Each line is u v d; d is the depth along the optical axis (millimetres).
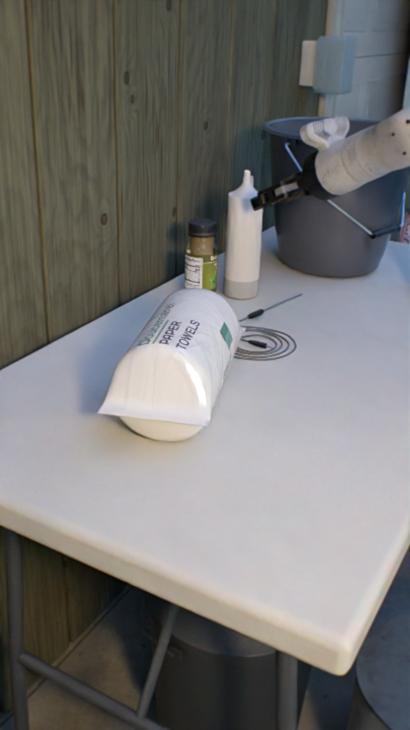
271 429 909
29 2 981
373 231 1374
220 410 949
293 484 805
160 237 1427
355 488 801
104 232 1262
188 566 682
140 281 1403
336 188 1060
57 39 1045
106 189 1236
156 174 1359
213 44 1422
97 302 1295
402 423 932
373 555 702
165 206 1415
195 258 1271
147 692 1024
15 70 989
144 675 1462
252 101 1626
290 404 969
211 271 1286
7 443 863
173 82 1333
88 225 1217
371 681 1101
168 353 817
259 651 1066
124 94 1214
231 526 736
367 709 1079
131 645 1531
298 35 1752
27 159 1053
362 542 719
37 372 1032
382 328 1212
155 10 1231
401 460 854
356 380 1037
